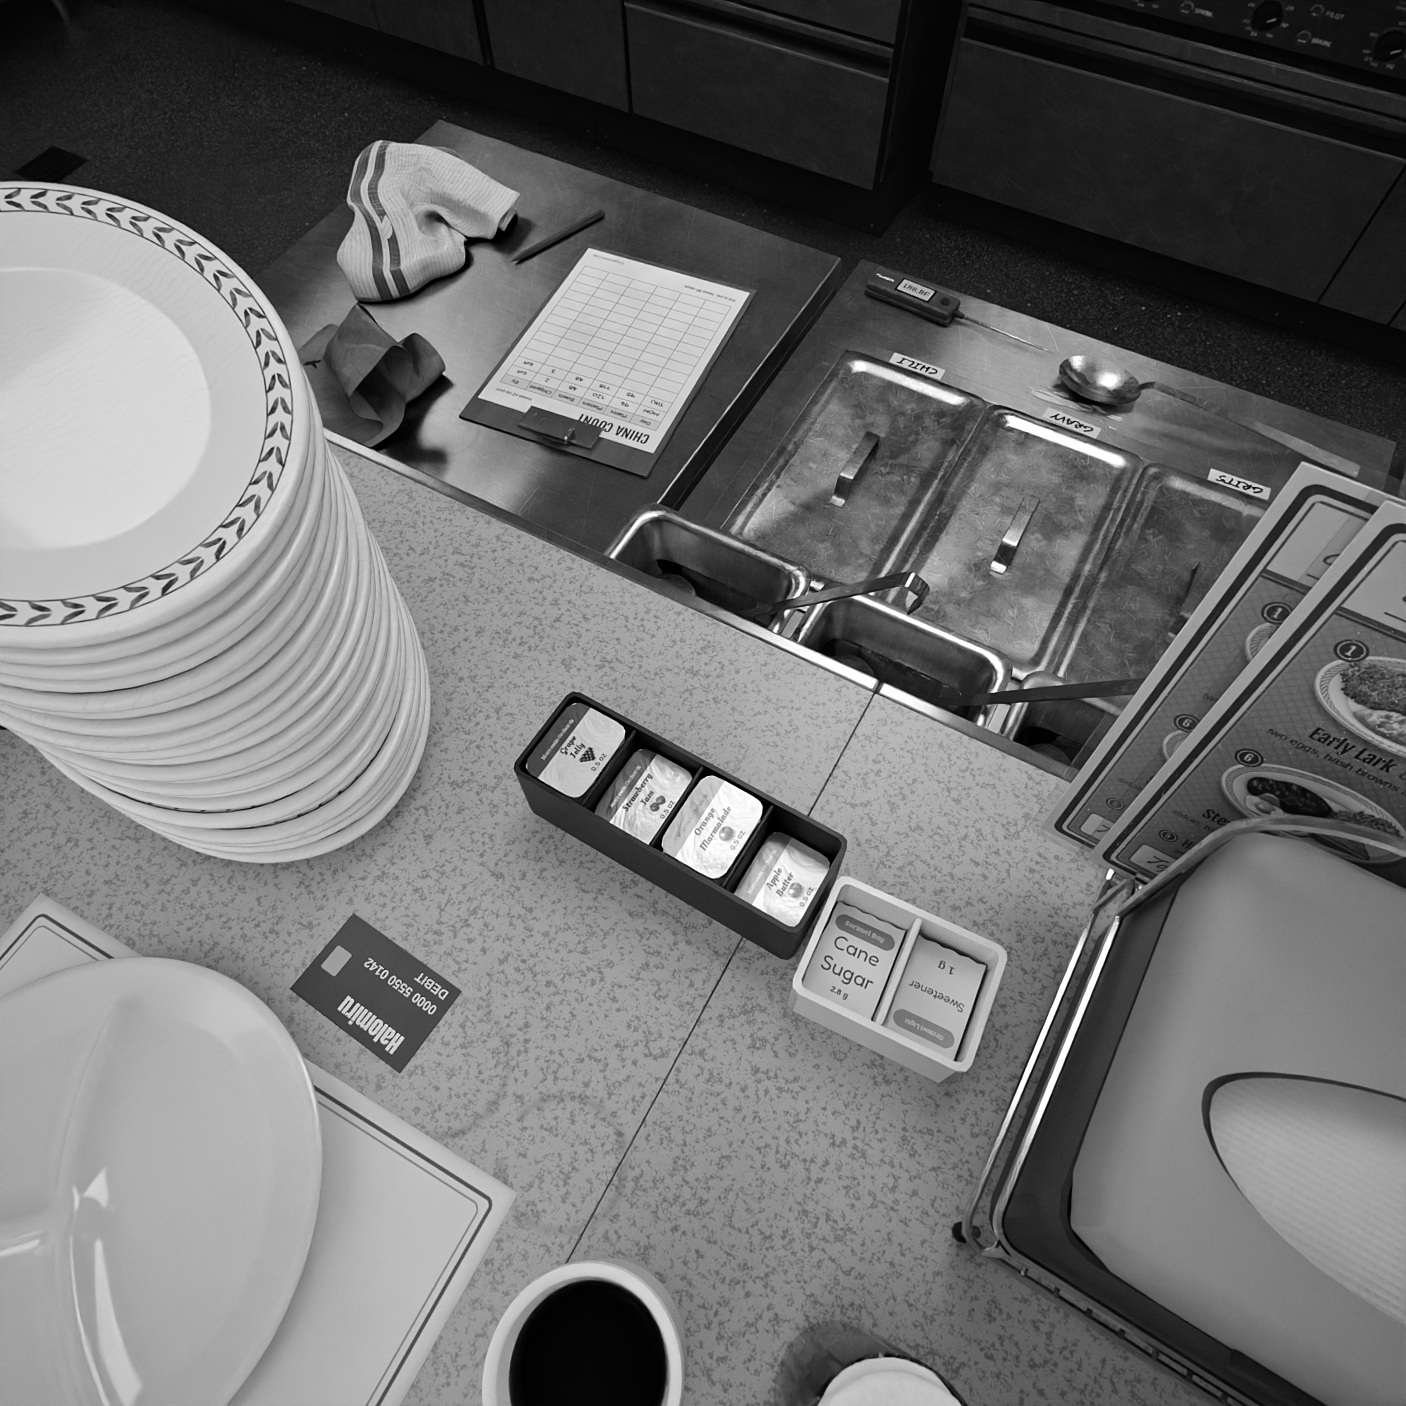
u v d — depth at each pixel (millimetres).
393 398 1045
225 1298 480
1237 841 402
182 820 515
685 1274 492
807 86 2215
